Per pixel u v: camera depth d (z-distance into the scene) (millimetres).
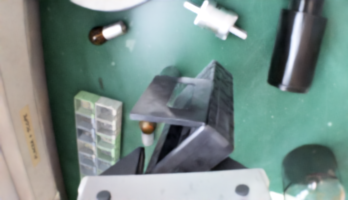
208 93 168
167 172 153
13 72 280
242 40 277
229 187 108
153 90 169
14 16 257
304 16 209
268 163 351
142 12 288
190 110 147
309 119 303
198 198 103
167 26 289
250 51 281
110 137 371
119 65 329
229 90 198
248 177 113
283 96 297
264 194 102
